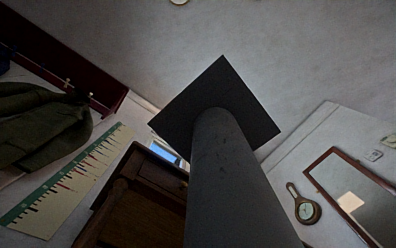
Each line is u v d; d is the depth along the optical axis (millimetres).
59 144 899
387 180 1320
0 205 657
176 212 627
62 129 948
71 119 1025
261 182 266
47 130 887
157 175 645
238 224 190
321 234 1468
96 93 1503
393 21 1924
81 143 985
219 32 1956
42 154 810
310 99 2257
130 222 659
